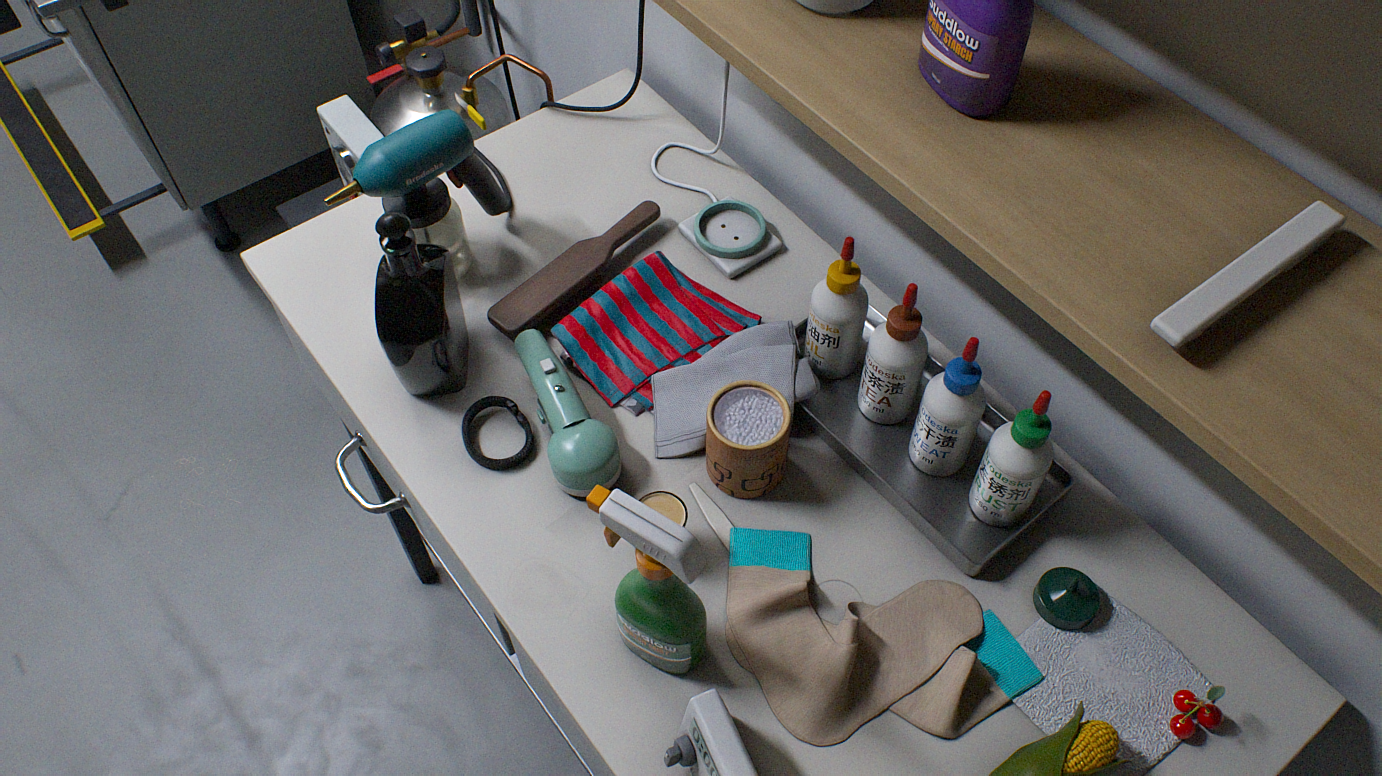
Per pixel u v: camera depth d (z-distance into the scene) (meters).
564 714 1.022
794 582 1.007
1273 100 0.763
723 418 1.052
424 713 1.806
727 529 1.063
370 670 1.847
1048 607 1.006
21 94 2.465
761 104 1.296
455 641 1.880
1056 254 0.724
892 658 0.990
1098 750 0.896
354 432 1.278
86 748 1.762
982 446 1.126
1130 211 0.749
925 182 0.762
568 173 1.354
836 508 1.084
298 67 2.198
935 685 0.973
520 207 1.318
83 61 2.343
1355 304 0.704
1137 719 0.965
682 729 0.923
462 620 1.903
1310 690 0.984
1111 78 0.832
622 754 0.939
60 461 2.075
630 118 1.416
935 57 0.796
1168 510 1.079
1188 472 1.028
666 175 1.355
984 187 0.760
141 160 2.554
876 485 1.085
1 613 1.894
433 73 1.590
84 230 2.226
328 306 1.223
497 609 1.016
